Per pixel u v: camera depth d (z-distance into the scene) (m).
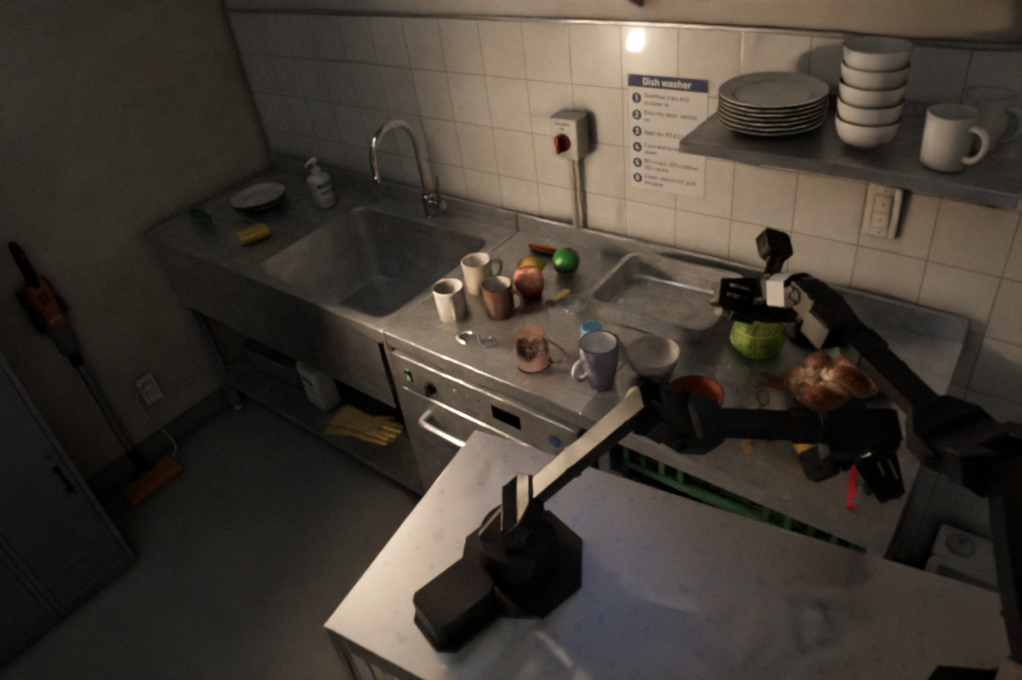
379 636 1.106
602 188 1.950
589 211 2.023
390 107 2.332
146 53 2.450
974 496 1.708
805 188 1.587
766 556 1.125
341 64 2.374
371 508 2.529
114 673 2.114
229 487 2.715
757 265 1.771
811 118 1.318
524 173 2.105
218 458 2.858
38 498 2.120
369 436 2.537
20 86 2.165
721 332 1.660
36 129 2.237
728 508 1.459
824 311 0.940
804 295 0.980
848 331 0.916
